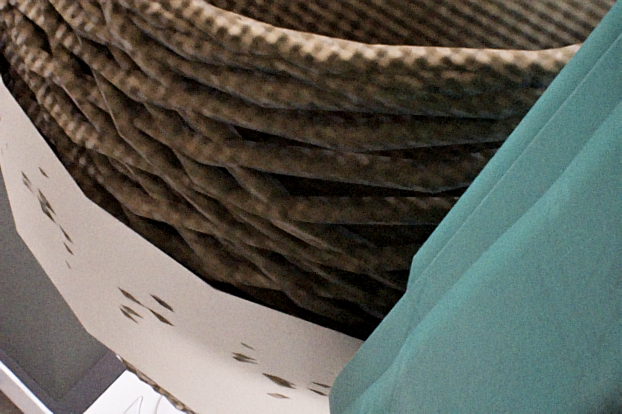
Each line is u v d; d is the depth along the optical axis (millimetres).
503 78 82
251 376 106
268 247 93
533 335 56
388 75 82
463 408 63
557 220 54
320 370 101
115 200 101
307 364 101
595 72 53
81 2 91
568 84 56
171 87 89
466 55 82
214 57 86
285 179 92
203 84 92
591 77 53
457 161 86
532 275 56
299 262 95
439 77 81
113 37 90
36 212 113
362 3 86
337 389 88
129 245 100
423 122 84
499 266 60
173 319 104
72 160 101
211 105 88
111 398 314
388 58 82
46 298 323
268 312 96
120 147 96
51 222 110
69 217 105
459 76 81
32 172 108
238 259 97
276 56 84
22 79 106
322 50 83
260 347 101
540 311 56
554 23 86
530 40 87
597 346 51
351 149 85
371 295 94
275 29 84
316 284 95
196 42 86
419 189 87
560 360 54
